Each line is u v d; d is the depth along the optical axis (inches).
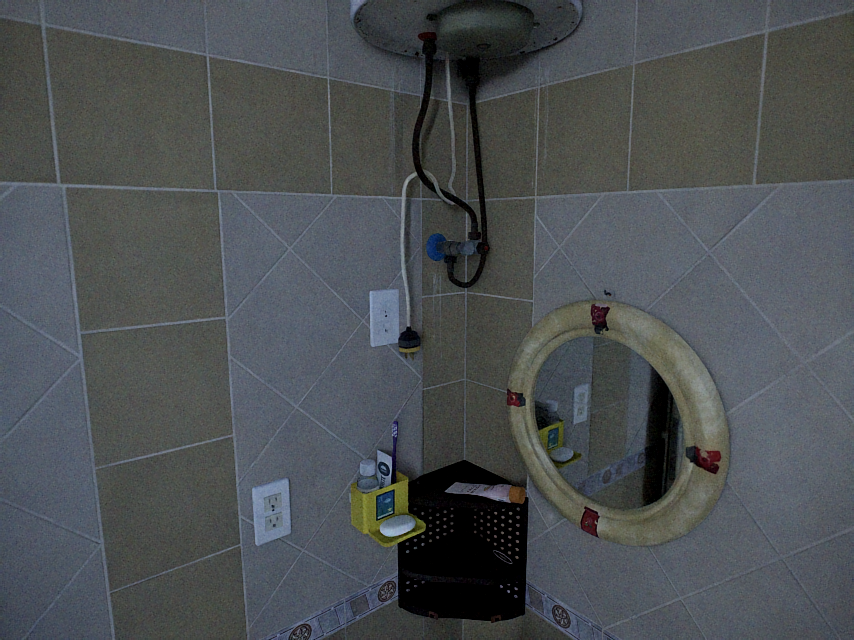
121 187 31.08
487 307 47.54
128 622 34.15
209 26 32.94
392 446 46.18
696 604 35.42
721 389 32.81
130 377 32.54
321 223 39.40
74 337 30.44
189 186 33.35
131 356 32.44
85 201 29.99
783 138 28.91
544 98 40.59
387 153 42.26
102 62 29.69
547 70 40.11
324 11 37.53
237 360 36.66
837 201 27.37
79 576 32.04
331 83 38.52
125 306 31.91
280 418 39.20
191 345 34.60
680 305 34.24
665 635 37.39
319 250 39.56
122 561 33.48
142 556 34.21
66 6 28.34
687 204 33.24
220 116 34.01
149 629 35.03
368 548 45.86
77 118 29.28
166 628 35.73
